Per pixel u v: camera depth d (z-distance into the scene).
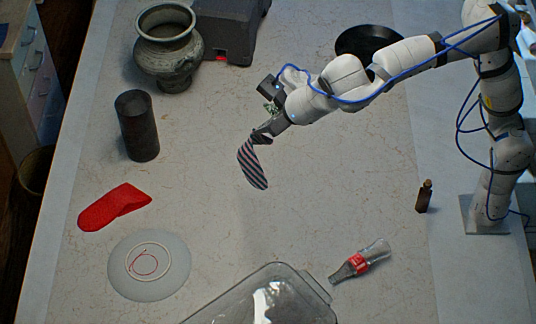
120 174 1.972
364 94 1.257
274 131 1.445
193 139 2.050
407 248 1.803
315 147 2.024
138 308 1.705
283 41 2.315
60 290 1.737
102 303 1.714
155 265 1.764
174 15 2.076
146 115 1.863
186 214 1.883
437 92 2.161
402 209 1.881
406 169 1.968
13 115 2.672
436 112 2.107
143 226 1.860
